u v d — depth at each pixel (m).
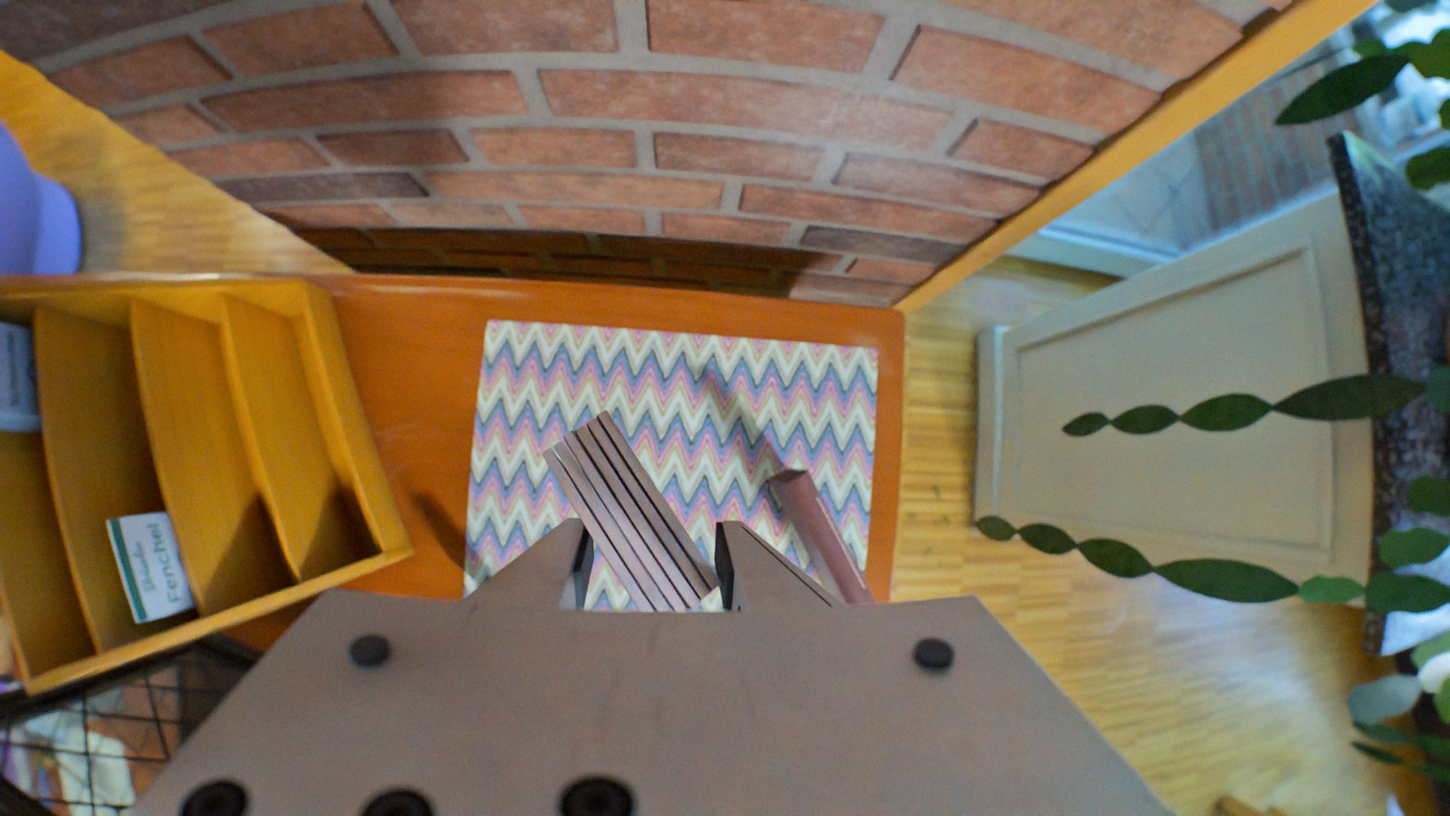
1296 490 0.427
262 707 0.053
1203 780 1.112
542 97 0.303
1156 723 1.133
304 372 0.414
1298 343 0.438
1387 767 1.122
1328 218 0.390
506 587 0.124
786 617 0.086
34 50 0.174
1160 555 0.629
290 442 0.361
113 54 0.203
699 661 0.074
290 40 0.226
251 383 0.337
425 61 0.263
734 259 0.561
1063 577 1.175
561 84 0.286
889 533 0.430
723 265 0.588
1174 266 0.642
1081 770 0.050
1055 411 0.928
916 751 0.057
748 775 0.054
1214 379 0.566
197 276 0.429
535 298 0.441
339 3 0.209
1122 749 1.122
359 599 0.080
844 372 0.443
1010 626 1.156
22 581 0.181
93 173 1.190
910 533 1.174
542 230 0.518
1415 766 0.344
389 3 0.215
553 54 0.263
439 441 0.423
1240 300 0.524
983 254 0.464
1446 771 0.303
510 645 0.074
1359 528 0.342
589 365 0.435
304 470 0.366
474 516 0.416
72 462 0.220
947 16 0.213
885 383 0.445
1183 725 1.134
